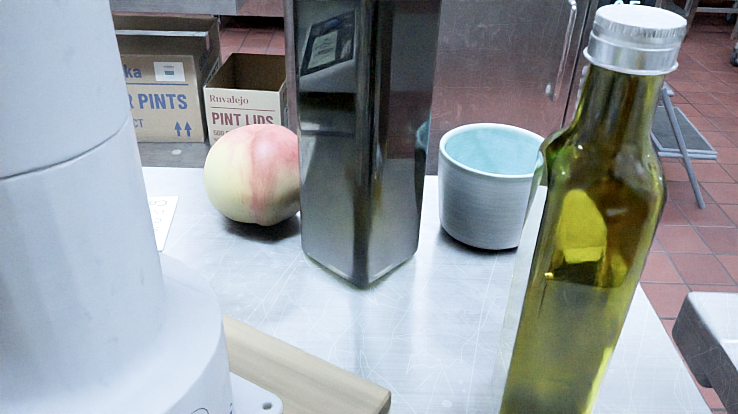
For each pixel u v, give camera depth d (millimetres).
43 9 162
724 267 1964
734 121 2923
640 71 219
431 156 1852
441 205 470
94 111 188
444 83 1727
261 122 1964
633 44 215
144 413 227
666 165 2531
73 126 183
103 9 184
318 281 431
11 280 193
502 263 455
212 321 269
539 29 1642
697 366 418
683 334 437
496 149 497
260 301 412
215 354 255
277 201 448
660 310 1781
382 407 327
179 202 511
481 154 500
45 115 175
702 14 4490
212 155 457
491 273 445
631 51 217
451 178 443
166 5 1621
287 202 454
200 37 2015
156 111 1967
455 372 365
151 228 239
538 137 473
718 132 2815
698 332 418
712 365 400
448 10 1617
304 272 439
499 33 1649
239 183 443
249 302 411
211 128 1990
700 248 2045
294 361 350
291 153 450
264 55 2194
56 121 178
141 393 235
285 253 457
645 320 408
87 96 184
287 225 488
